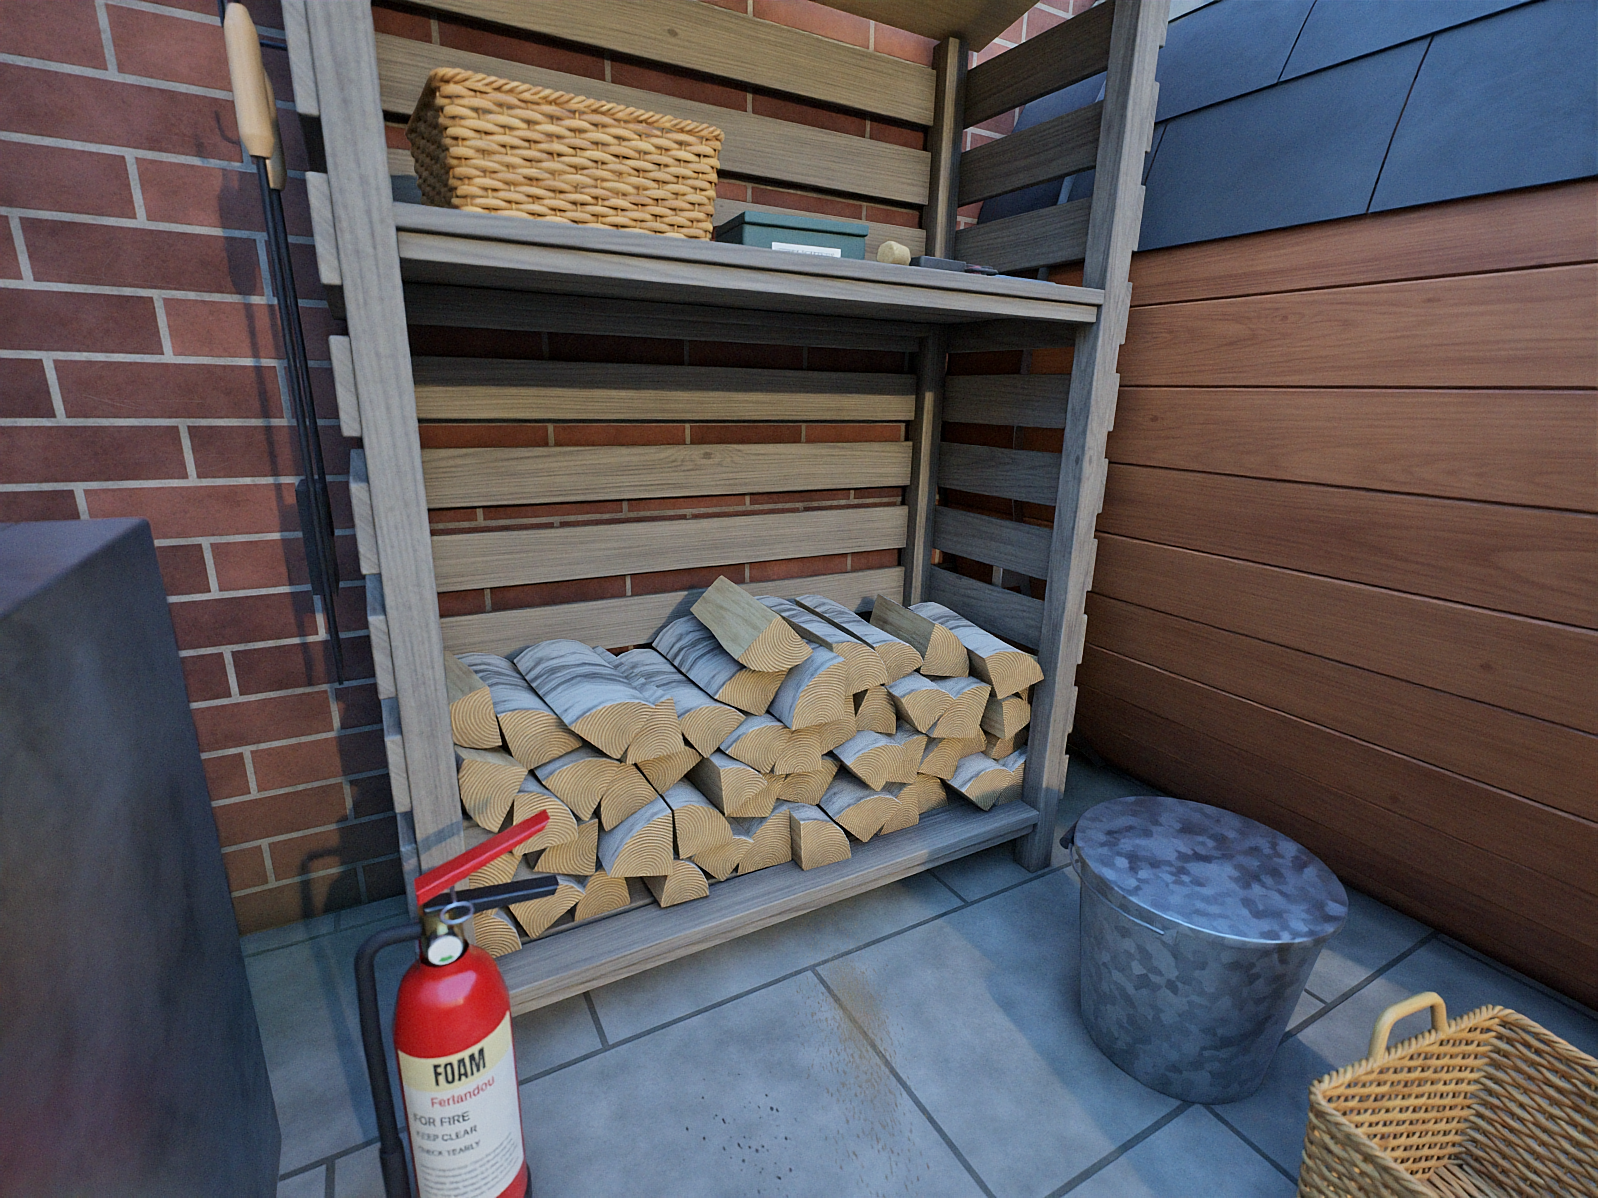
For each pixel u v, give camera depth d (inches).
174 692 22.86
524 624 46.75
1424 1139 30.96
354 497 26.71
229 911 25.90
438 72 27.21
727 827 40.97
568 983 35.98
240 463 38.69
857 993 41.24
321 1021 38.66
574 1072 36.10
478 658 42.65
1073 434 44.62
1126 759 62.05
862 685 43.69
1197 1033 33.67
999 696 47.84
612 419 46.34
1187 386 42.14
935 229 52.82
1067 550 46.01
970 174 51.67
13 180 32.40
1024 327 49.11
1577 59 28.97
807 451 53.45
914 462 57.81
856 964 43.34
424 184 33.38
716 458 50.21
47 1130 12.41
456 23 38.50
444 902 25.42
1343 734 40.55
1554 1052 29.54
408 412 26.73
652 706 36.60
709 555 51.75
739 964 43.14
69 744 15.16
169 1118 17.85
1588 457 28.57
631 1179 31.28
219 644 40.20
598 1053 37.16
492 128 28.44
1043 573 50.13
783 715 41.33
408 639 28.60
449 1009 25.04
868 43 49.31
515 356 43.72
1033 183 47.26
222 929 24.70
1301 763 44.03
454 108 27.65
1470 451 31.60
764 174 47.03
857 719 45.35
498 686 38.24
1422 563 33.97
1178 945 32.59
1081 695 59.27
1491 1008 30.81
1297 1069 37.15
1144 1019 34.91
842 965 43.24
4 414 34.05
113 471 36.36
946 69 50.13
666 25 42.24
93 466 35.96
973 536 55.57
